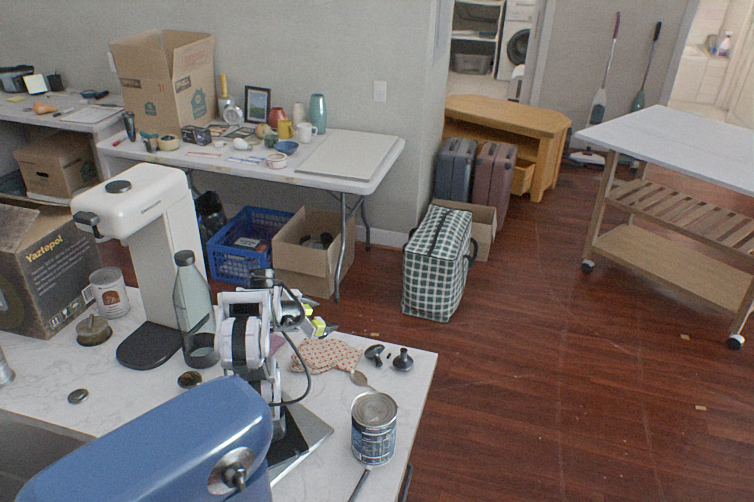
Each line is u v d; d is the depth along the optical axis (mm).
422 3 2708
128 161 3300
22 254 1220
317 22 2902
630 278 3259
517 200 4100
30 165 3344
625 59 4551
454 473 2100
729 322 2929
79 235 1375
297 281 3008
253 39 3050
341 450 1090
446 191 3533
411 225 3360
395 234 3410
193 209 1268
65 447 1168
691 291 2824
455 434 2256
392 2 2745
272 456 1049
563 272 3295
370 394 1071
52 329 1341
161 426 700
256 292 897
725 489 2072
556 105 4888
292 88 3131
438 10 2880
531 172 3966
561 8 4498
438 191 3551
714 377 2575
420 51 2826
